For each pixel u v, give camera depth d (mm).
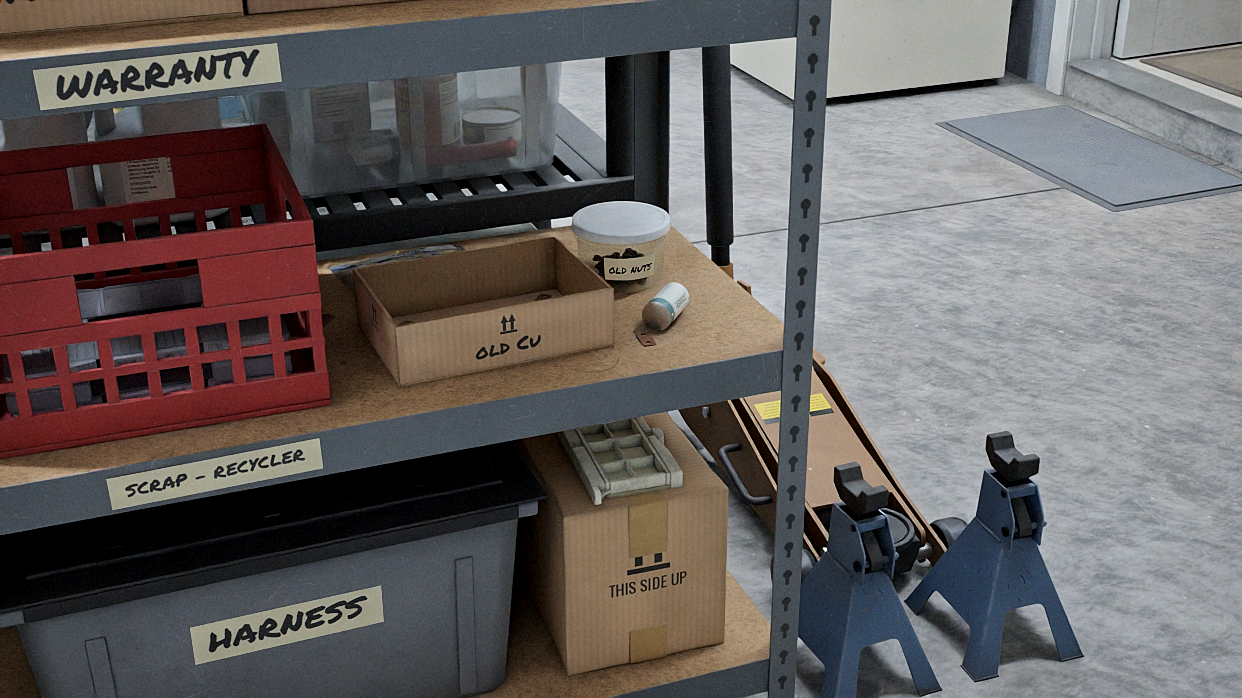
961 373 2744
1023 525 1922
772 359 1620
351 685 1657
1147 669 1963
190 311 1420
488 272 1719
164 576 1479
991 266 3201
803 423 1667
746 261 3237
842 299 3050
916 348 2840
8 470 1399
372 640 1637
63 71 1245
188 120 1819
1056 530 2266
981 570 1967
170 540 1524
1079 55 4311
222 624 1553
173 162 1681
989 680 1945
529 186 1983
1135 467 2433
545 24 1377
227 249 1408
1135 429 2548
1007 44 4576
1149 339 2868
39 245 1808
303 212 1442
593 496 1693
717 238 2494
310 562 1534
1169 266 3193
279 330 1459
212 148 1689
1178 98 3957
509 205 1962
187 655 1555
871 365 2777
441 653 1683
